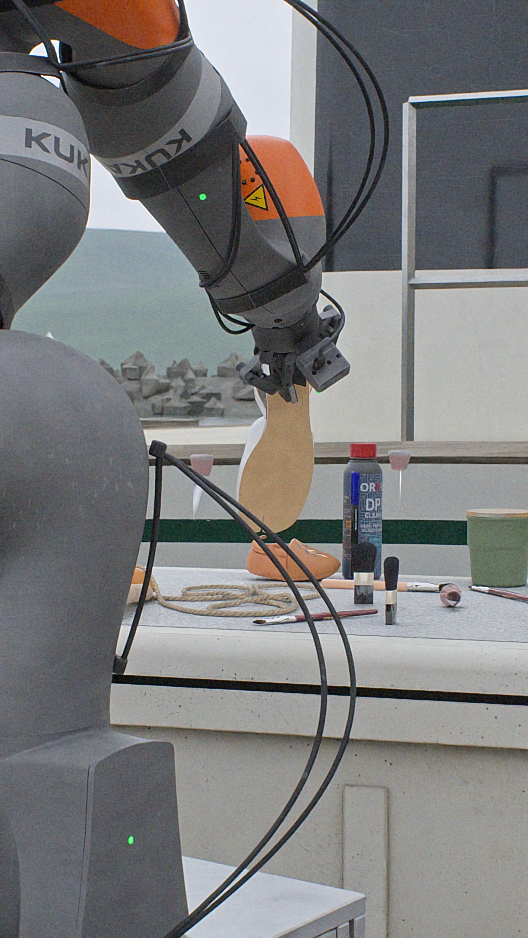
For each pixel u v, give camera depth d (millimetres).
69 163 1265
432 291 3637
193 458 1748
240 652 1630
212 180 1508
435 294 3636
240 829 1662
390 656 1590
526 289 3587
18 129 1244
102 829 1143
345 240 3689
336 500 3279
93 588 1187
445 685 1572
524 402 3593
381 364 3668
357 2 3657
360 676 1595
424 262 3640
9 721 1165
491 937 1599
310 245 1612
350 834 1624
